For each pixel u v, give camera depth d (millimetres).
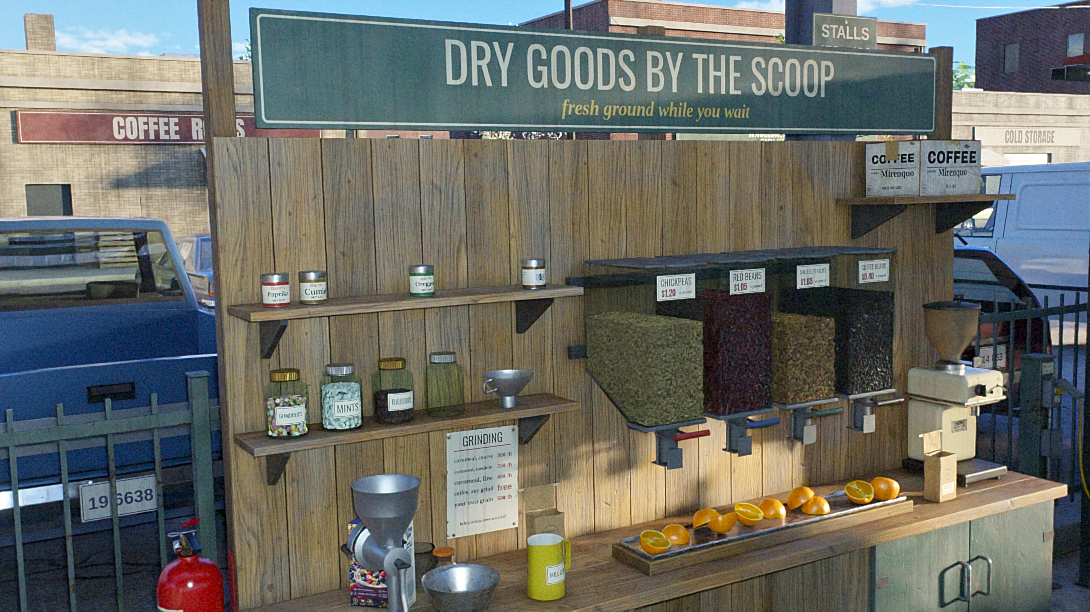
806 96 3269
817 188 3324
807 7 4432
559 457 2916
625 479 3036
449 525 2757
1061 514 5475
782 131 3231
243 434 2445
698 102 3060
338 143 2523
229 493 2489
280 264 2477
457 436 2747
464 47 2671
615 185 2936
